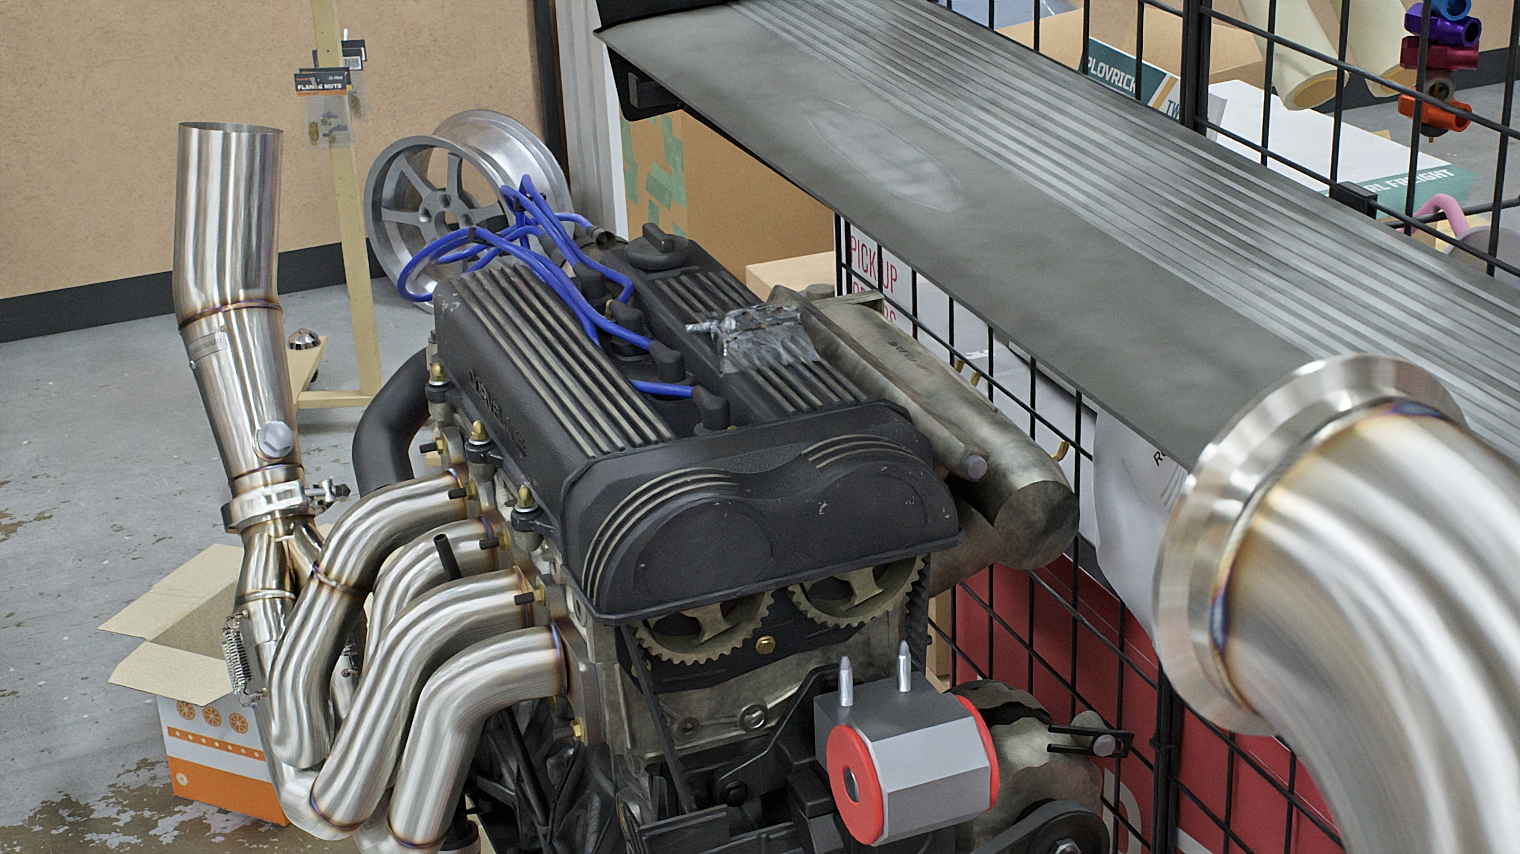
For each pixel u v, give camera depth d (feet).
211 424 6.248
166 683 9.734
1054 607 6.287
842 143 5.174
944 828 5.075
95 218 15.631
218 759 10.157
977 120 5.258
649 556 4.501
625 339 5.273
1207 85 4.937
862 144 5.161
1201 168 4.711
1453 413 1.906
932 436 5.131
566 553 4.706
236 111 15.718
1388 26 4.804
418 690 5.166
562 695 5.364
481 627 5.131
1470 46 4.337
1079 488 5.907
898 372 5.736
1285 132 7.269
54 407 14.640
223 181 6.156
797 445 4.698
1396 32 4.797
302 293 16.360
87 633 11.868
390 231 15.931
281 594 6.047
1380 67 4.792
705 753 4.946
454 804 5.315
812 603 4.791
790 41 6.003
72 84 15.224
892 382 5.357
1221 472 1.795
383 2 15.816
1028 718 5.251
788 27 6.119
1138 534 5.404
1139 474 5.039
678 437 4.788
